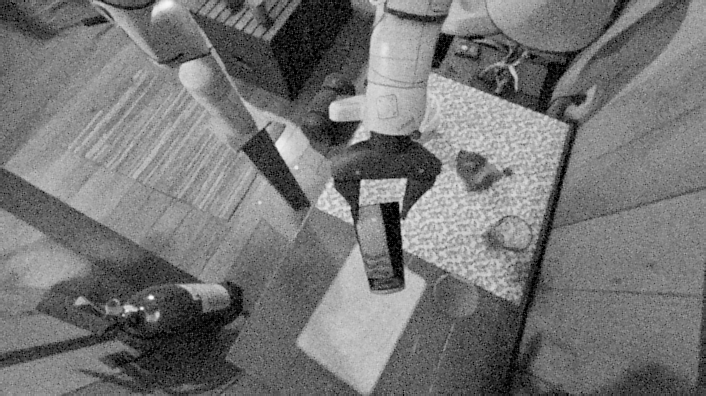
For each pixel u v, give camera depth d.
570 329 0.500
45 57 1.833
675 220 0.407
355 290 0.630
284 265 0.652
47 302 0.466
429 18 0.233
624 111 0.629
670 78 0.541
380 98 0.282
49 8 1.983
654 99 0.557
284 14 1.321
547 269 0.639
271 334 0.603
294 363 0.586
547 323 0.561
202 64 0.542
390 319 0.610
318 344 0.593
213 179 1.536
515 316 0.616
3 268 1.381
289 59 1.474
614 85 0.714
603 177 0.597
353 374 0.575
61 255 1.403
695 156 0.422
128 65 1.811
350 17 1.957
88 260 1.395
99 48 1.859
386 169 0.343
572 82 0.968
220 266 1.386
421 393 0.567
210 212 1.469
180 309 0.614
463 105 0.800
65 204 1.492
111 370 0.534
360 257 0.654
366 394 0.563
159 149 1.598
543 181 0.721
